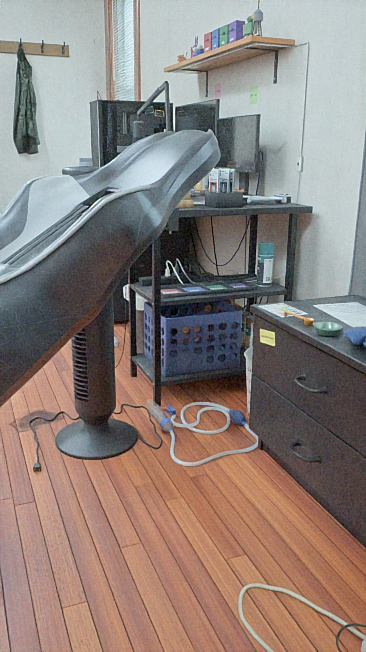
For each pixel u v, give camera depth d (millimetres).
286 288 2267
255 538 1445
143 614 1203
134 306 2374
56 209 1358
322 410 1442
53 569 1330
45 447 1876
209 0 2892
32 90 4579
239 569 1336
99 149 3071
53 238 1255
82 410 1837
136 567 1339
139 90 4038
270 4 2371
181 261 3250
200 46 2690
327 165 2123
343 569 1339
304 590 1274
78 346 1774
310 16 2126
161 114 3136
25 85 4547
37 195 1354
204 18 2967
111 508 1560
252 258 2520
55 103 4789
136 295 2503
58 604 1227
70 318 1003
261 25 2453
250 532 1467
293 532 1469
